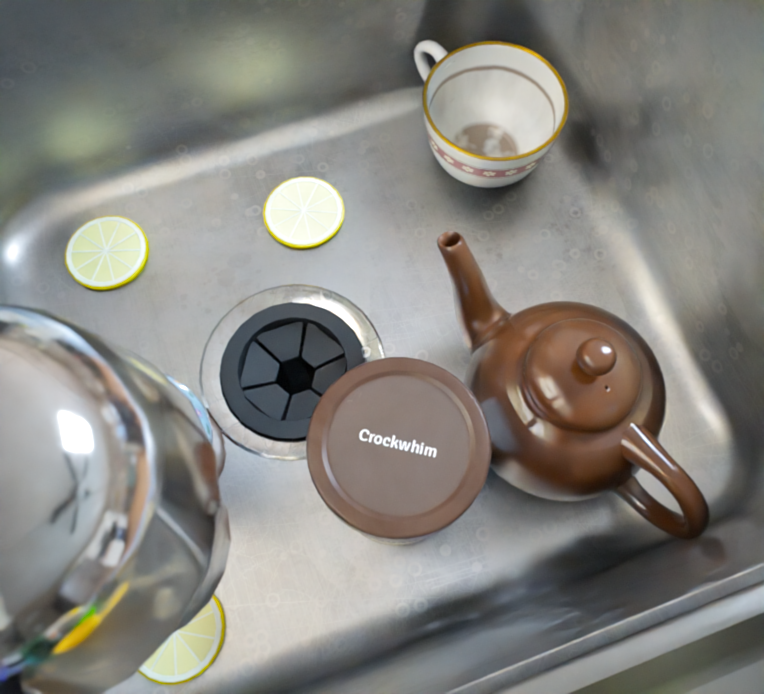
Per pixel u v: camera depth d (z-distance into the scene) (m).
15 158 0.444
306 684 0.367
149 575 0.059
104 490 0.054
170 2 0.390
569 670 0.191
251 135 0.493
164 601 0.063
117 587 0.055
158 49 0.413
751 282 0.377
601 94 0.457
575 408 0.340
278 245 0.475
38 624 0.051
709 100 0.366
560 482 0.361
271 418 0.433
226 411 0.437
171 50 0.417
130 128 0.457
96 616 0.054
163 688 0.381
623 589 0.286
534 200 0.487
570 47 0.472
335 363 0.456
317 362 0.460
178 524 0.062
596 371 0.327
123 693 0.378
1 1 0.357
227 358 0.446
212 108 0.466
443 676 0.245
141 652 0.064
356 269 0.470
